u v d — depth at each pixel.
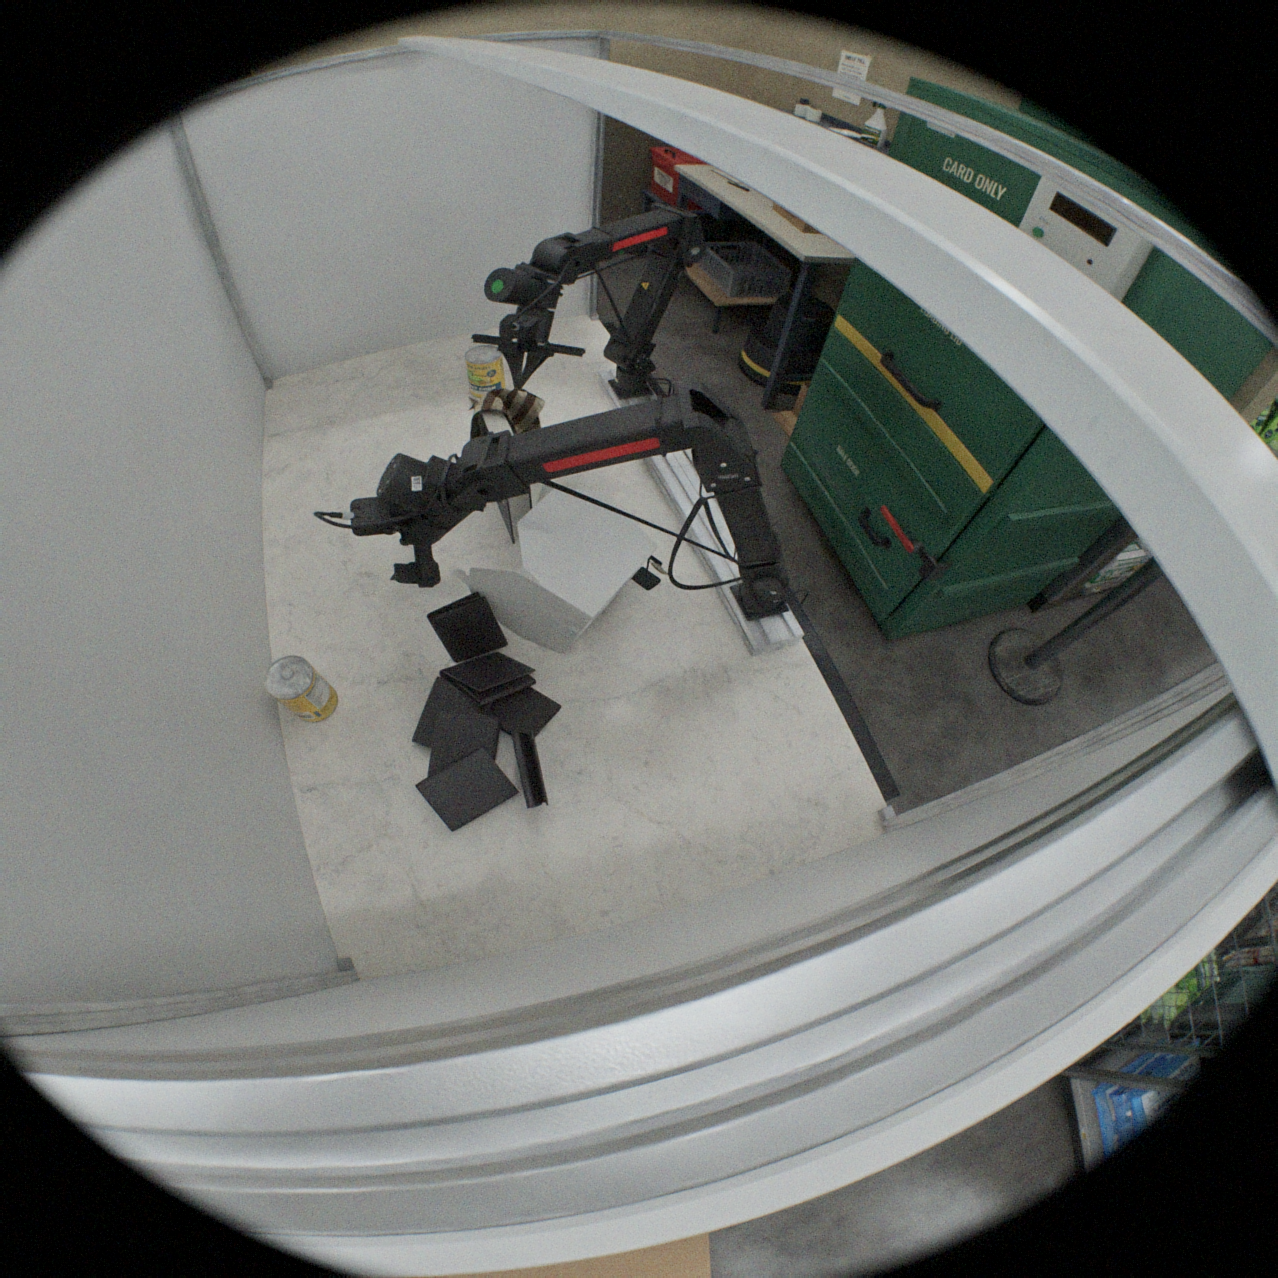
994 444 1.243
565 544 0.816
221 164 0.723
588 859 0.850
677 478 1.121
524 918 0.807
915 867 0.241
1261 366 0.878
